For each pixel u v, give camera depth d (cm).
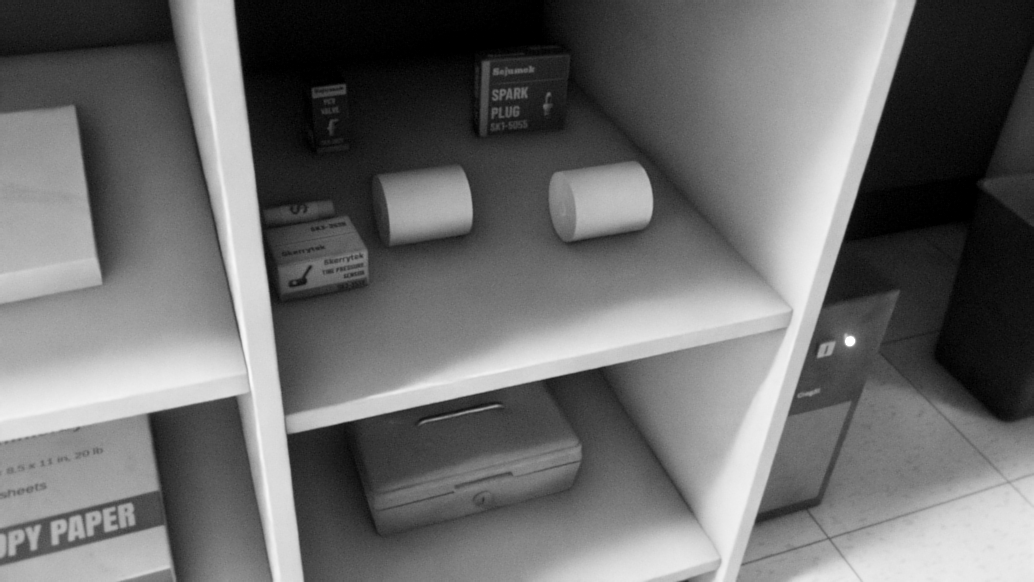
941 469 133.1
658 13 100.1
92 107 99.4
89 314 72.5
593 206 89.1
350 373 76.1
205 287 76.0
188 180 88.8
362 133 108.5
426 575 102.9
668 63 99.8
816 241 81.3
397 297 84.4
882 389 146.0
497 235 93.2
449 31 126.2
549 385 128.0
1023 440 138.4
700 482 108.7
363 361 77.4
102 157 91.4
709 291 87.5
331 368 76.5
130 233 81.4
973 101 169.1
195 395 67.8
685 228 95.9
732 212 92.9
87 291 74.8
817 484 122.2
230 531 106.2
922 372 149.7
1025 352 133.3
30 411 64.1
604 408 125.0
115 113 98.6
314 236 84.3
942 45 158.7
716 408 102.3
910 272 171.7
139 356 69.1
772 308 85.9
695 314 84.6
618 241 93.4
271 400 69.2
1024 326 132.5
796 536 122.4
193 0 53.4
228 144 56.7
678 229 95.7
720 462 103.5
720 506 105.2
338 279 83.8
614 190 89.8
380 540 106.3
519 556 105.5
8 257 73.4
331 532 106.8
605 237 93.8
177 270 77.6
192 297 74.9
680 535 109.0
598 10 113.2
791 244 84.8
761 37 83.9
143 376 67.4
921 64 159.5
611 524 109.7
